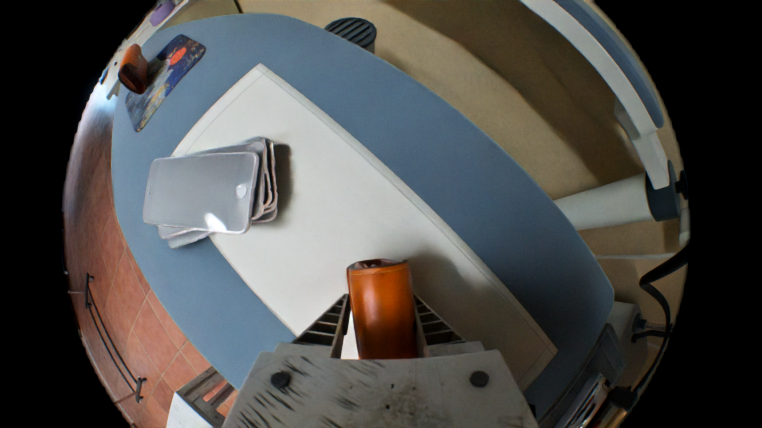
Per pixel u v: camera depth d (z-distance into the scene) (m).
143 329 1.007
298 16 0.465
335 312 0.134
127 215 0.205
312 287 0.206
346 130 0.221
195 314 0.200
